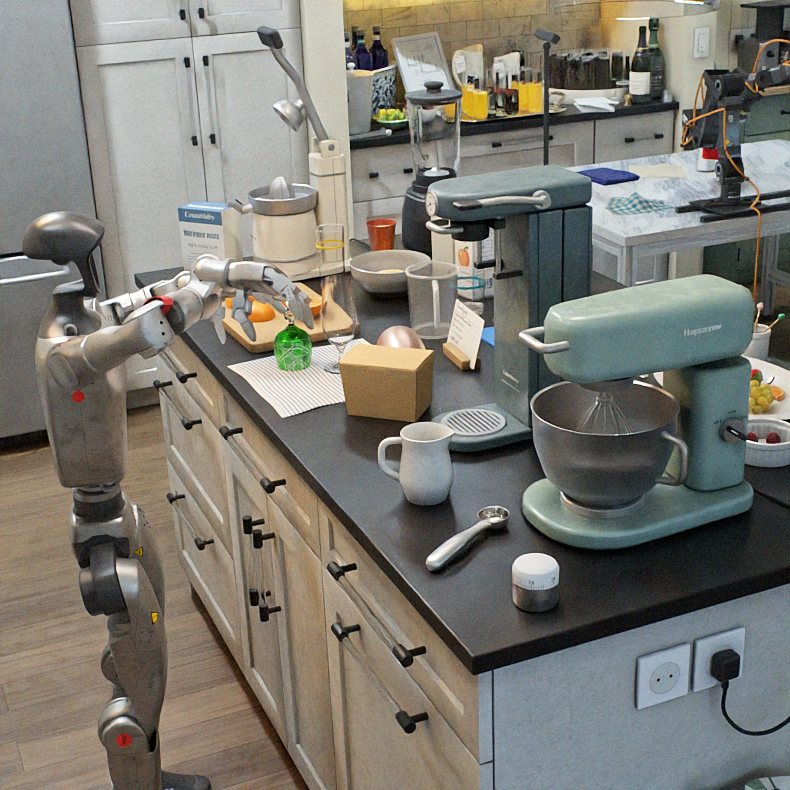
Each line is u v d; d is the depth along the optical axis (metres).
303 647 2.493
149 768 2.433
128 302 2.560
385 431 2.276
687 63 5.152
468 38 5.443
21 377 4.385
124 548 2.355
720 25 5.897
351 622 2.147
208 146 4.530
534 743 1.753
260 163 4.634
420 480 1.978
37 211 4.221
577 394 1.974
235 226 3.162
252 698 3.103
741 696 1.890
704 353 1.832
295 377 2.532
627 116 5.179
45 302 4.332
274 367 2.588
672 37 5.195
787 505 1.952
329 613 2.259
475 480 2.081
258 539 2.493
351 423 2.314
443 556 1.816
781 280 5.344
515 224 2.109
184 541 3.434
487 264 2.164
